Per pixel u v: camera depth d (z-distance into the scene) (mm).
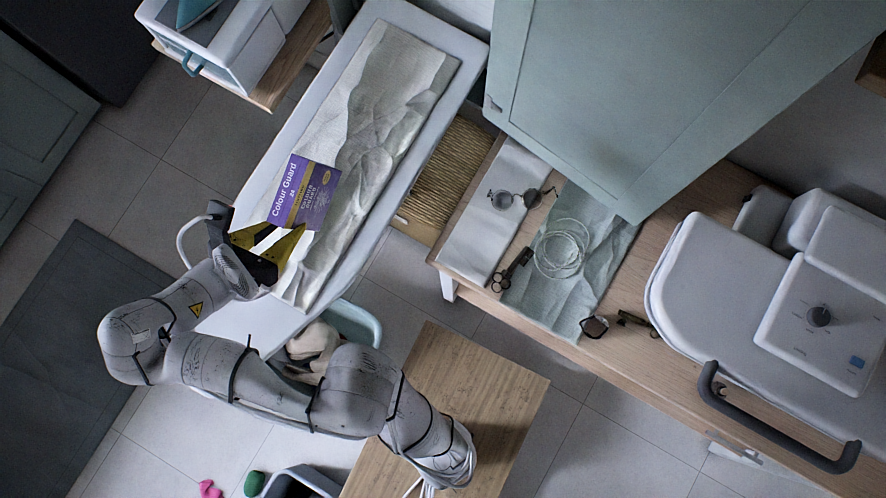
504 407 1465
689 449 2172
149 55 2375
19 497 2171
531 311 1413
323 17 1604
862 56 987
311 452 2189
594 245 1437
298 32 1597
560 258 1433
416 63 1467
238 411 2218
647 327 1405
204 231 2333
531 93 1216
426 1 1530
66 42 2000
